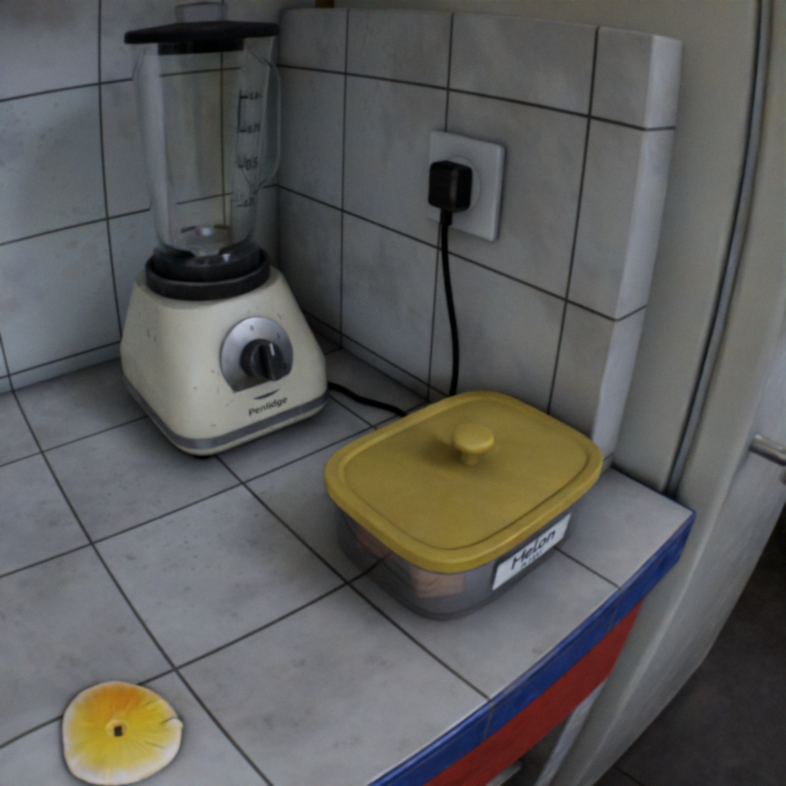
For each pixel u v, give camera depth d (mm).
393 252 702
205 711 357
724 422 547
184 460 601
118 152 682
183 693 368
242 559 493
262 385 605
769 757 1042
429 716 371
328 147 742
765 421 585
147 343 604
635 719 881
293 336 631
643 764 1066
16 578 431
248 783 311
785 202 462
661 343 582
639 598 528
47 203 643
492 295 614
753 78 462
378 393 731
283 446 634
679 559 612
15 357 667
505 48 531
